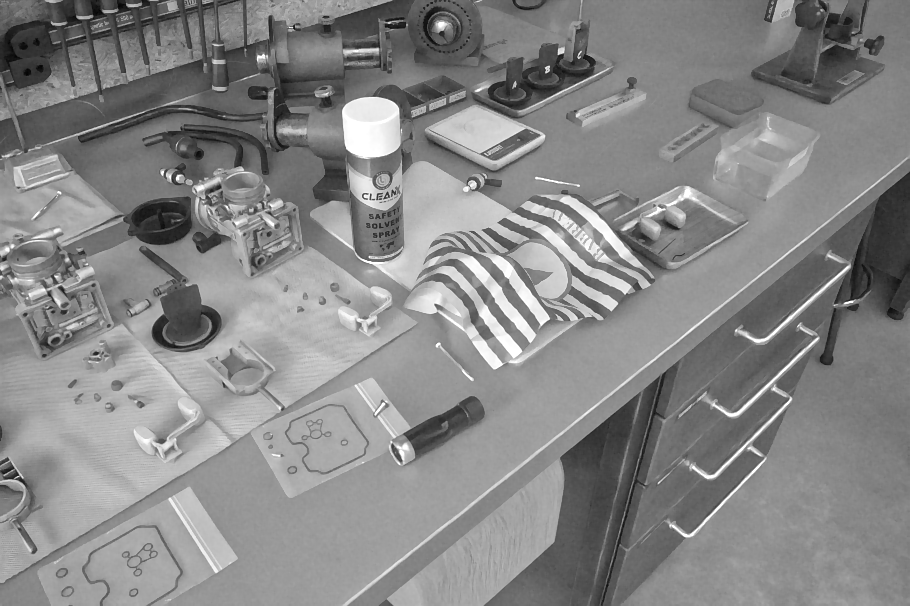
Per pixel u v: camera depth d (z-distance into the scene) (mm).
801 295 1253
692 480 1360
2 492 690
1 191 1047
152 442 708
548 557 1501
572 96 1285
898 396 2016
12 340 834
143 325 855
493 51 1404
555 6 1585
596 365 820
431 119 1218
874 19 1559
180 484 700
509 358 814
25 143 1079
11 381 790
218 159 1119
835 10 1592
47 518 671
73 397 774
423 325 863
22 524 666
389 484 703
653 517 1299
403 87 1300
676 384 1035
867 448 1886
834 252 1263
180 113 1220
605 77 1341
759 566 1645
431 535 665
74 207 1020
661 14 1561
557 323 862
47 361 811
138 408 765
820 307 1385
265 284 910
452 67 1361
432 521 675
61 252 838
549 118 1227
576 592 1396
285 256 937
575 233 934
